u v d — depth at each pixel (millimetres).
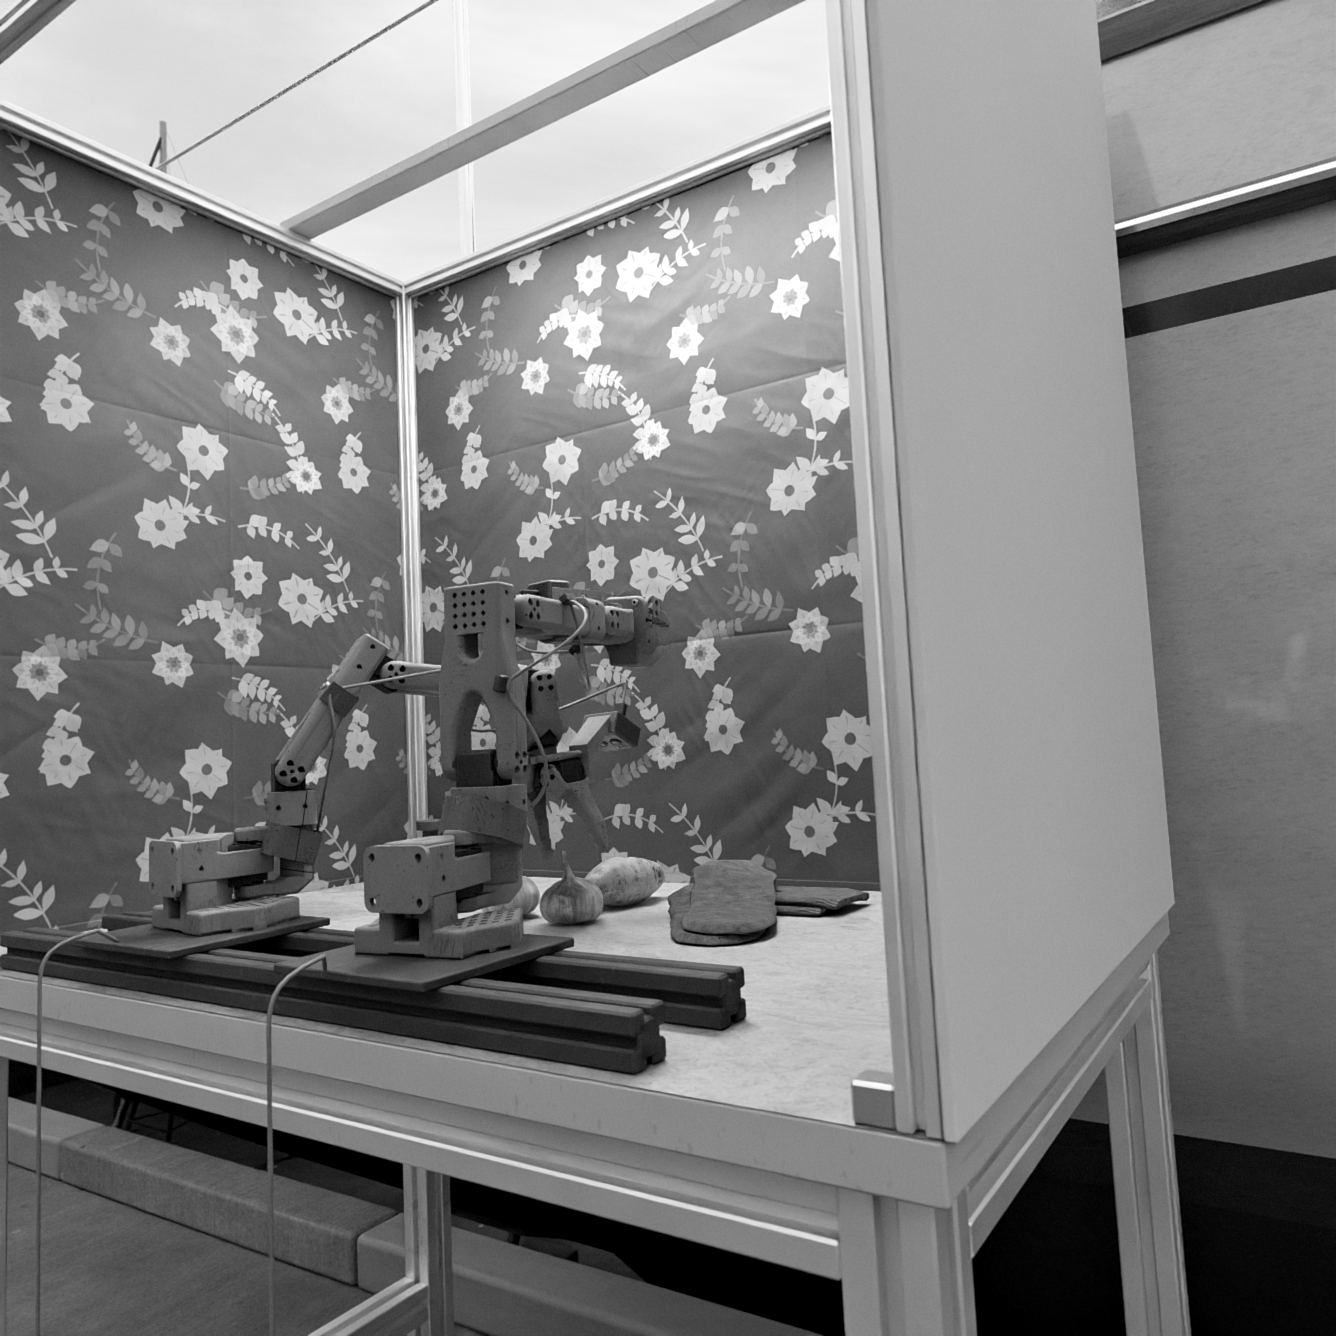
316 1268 1795
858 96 451
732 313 1191
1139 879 779
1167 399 1032
